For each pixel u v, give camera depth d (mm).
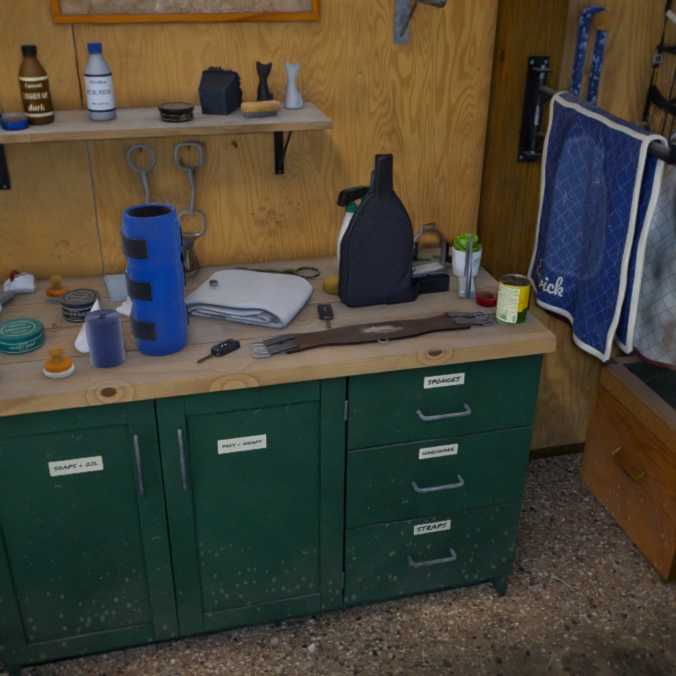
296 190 2252
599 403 2603
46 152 2043
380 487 2022
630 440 2453
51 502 1807
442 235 2231
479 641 2208
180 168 2126
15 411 1662
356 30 2100
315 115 2000
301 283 2069
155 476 1838
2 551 1825
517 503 2166
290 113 2016
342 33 2094
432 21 2138
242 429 1847
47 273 2181
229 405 1803
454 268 2246
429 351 1853
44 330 1916
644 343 2083
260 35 2046
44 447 1742
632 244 1713
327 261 2327
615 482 2559
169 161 2130
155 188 2152
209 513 1930
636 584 2408
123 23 1956
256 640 2200
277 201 2253
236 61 2060
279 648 2177
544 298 2072
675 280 1960
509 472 2108
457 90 2239
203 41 2019
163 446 1808
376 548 2111
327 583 2118
